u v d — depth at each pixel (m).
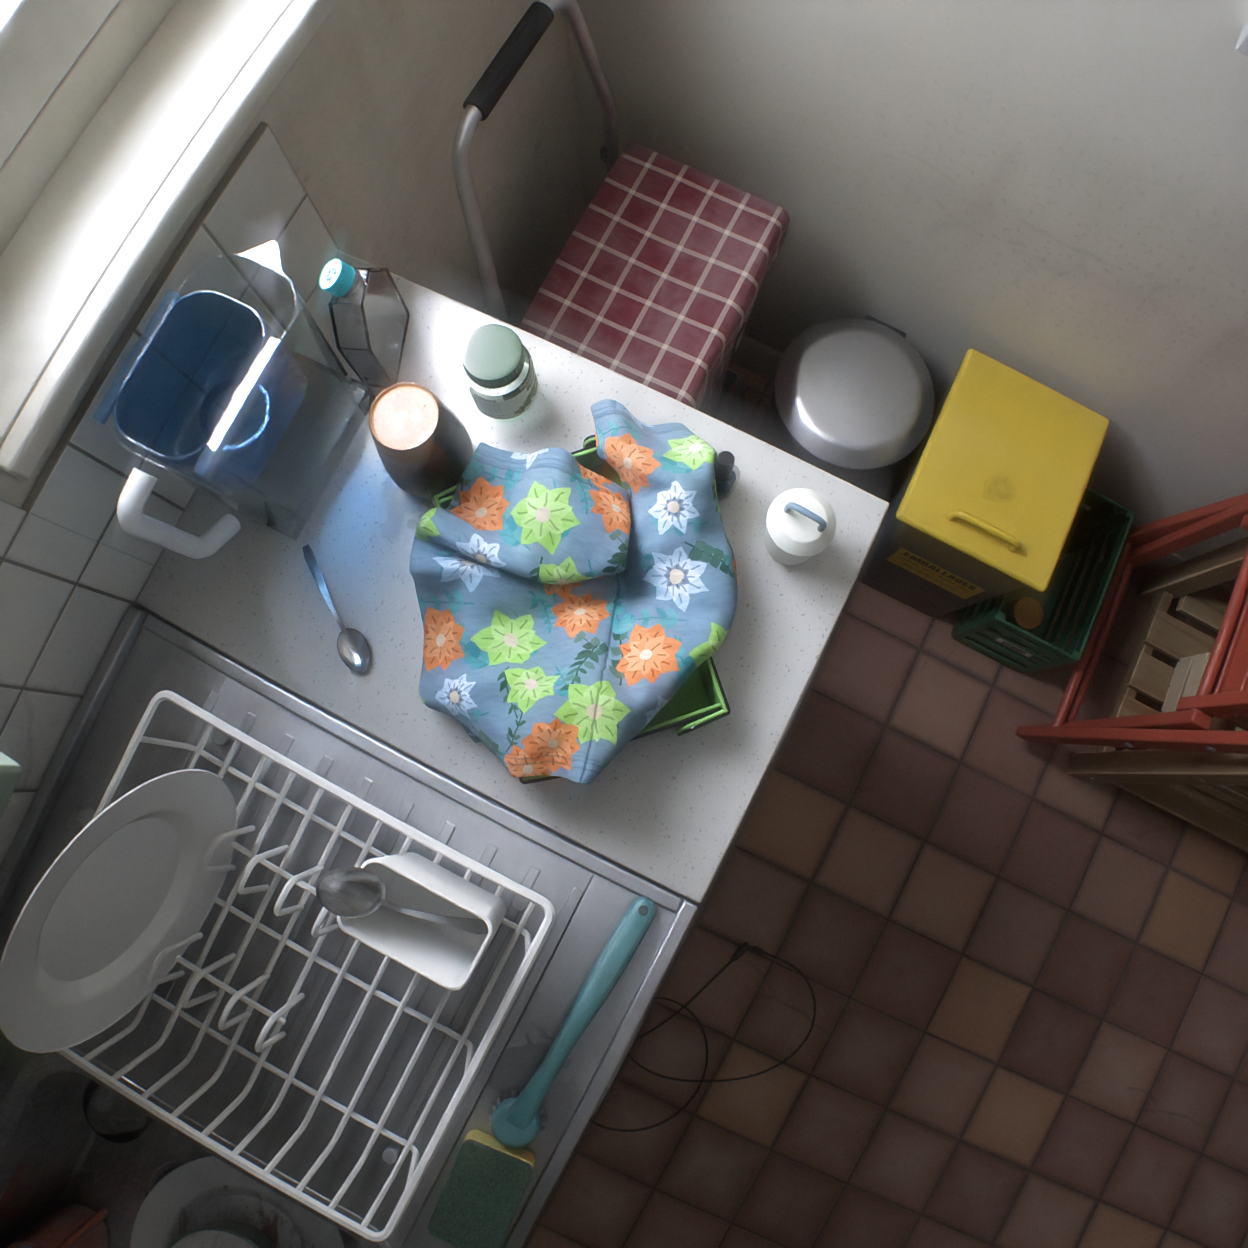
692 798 0.803
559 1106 0.770
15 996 0.570
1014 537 1.252
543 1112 0.769
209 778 0.698
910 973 1.636
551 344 0.866
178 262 0.671
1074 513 1.291
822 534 0.761
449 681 0.772
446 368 0.863
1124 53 0.780
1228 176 0.845
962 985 1.632
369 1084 0.771
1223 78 0.750
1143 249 1.003
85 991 0.661
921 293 1.318
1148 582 1.699
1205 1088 1.593
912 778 1.690
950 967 1.637
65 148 0.621
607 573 0.765
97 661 0.812
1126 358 1.207
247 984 0.786
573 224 1.525
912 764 1.693
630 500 0.809
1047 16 0.786
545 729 0.723
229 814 0.750
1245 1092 1.590
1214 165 0.842
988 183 1.037
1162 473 1.424
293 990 0.769
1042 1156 1.580
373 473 0.848
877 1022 1.624
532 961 0.696
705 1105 1.604
